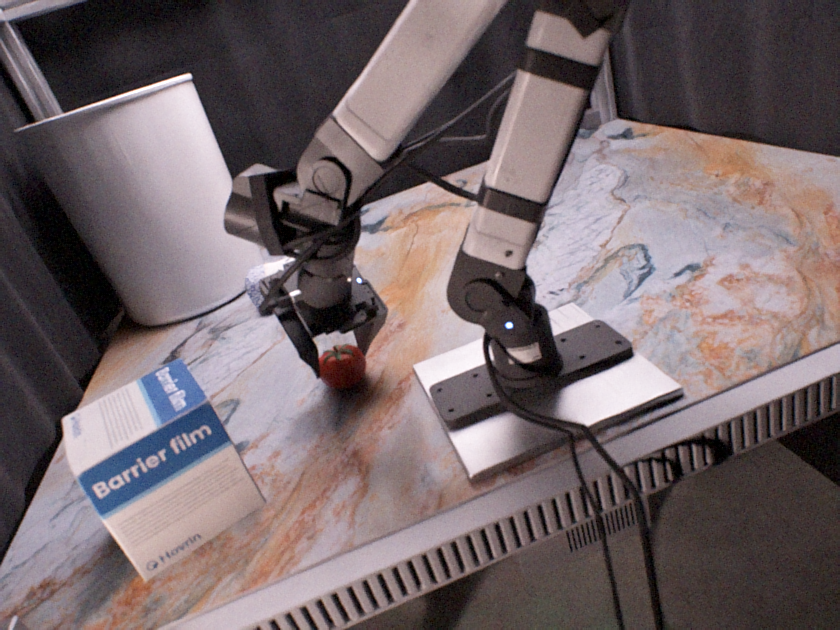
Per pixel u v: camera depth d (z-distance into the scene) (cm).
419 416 61.5
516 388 57.8
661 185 97.0
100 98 117.4
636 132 126.3
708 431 49.7
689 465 50.7
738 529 109.7
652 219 86.7
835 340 53.8
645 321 64.8
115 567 54.6
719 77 106.7
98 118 87.5
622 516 112.0
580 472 47.4
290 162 130.0
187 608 48.0
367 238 115.7
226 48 118.4
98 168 90.3
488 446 53.2
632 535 114.9
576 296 73.7
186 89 97.3
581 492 49.1
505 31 131.1
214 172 101.6
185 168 96.2
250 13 118.0
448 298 54.5
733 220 79.4
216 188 101.7
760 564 102.9
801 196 79.8
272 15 118.6
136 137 90.5
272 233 54.7
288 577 48.3
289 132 128.5
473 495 50.0
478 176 131.0
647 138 120.6
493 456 51.9
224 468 53.1
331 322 62.8
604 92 137.2
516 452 51.6
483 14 42.9
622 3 39.0
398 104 47.5
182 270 99.6
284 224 55.1
